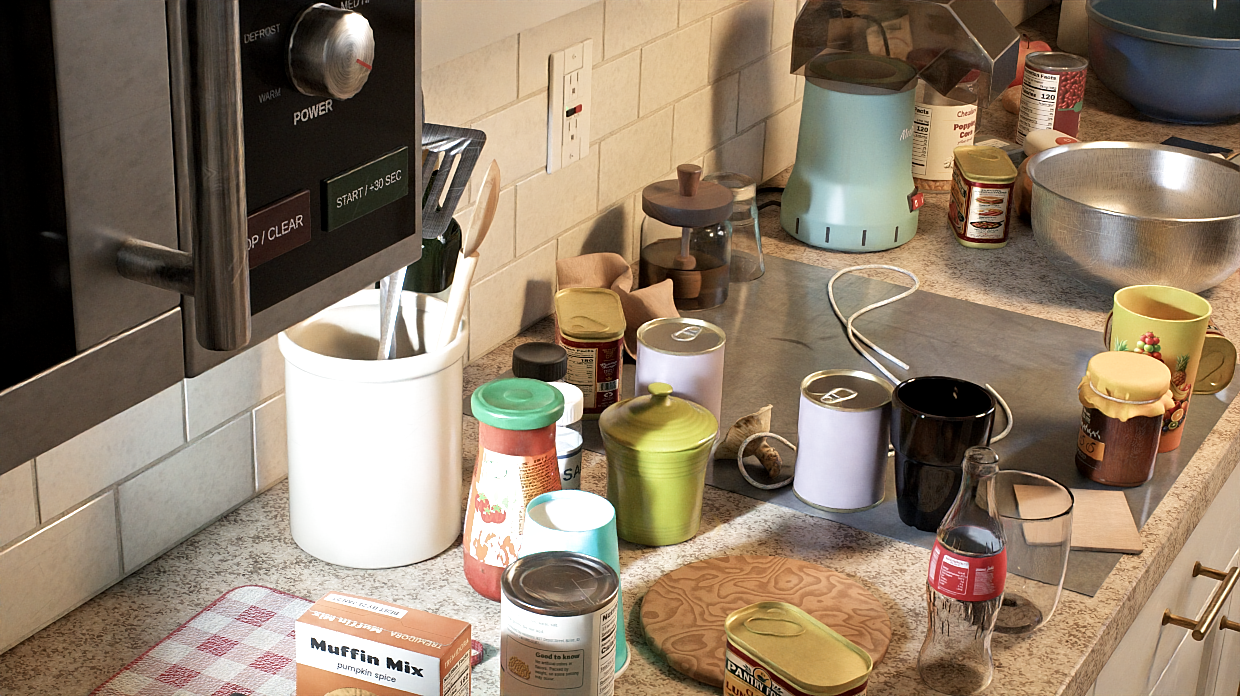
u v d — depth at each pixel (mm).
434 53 1111
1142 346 1707
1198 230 1976
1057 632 1477
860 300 2038
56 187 757
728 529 1600
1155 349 1703
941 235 2220
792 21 2317
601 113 1970
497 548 1454
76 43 748
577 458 1579
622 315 1770
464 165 1534
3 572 1379
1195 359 1718
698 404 1593
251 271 870
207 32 730
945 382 1618
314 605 1201
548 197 1917
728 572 1519
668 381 1690
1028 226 2256
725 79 2197
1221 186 2137
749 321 1979
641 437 1533
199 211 759
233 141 751
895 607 1501
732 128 2242
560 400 1441
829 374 1658
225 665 1382
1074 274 2050
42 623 1426
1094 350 1945
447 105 1728
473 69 1750
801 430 1629
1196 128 2612
